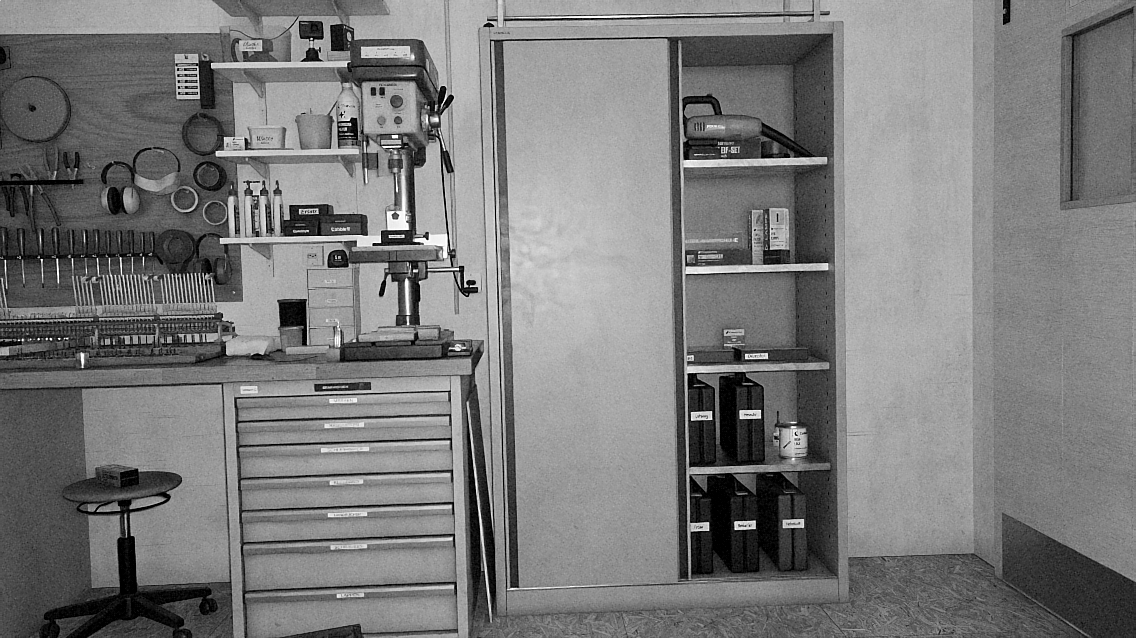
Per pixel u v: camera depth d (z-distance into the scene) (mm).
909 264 3684
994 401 3412
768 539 3470
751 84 3609
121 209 3528
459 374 2869
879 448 3719
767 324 3661
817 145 3333
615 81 3119
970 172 3674
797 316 3642
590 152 3128
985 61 3551
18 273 3525
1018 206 3209
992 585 3391
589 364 3166
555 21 3577
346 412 2907
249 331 3592
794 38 3188
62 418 3386
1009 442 3314
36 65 3488
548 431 3173
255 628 2932
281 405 2875
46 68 3490
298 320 3483
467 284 3535
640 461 3191
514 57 3101
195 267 3472
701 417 3298
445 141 3584
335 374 2853
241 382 2866
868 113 3645
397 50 2928
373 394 2887
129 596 3118
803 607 3213
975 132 3642
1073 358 2910
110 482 3091
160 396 3591
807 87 3435
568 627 3084
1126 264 2642
